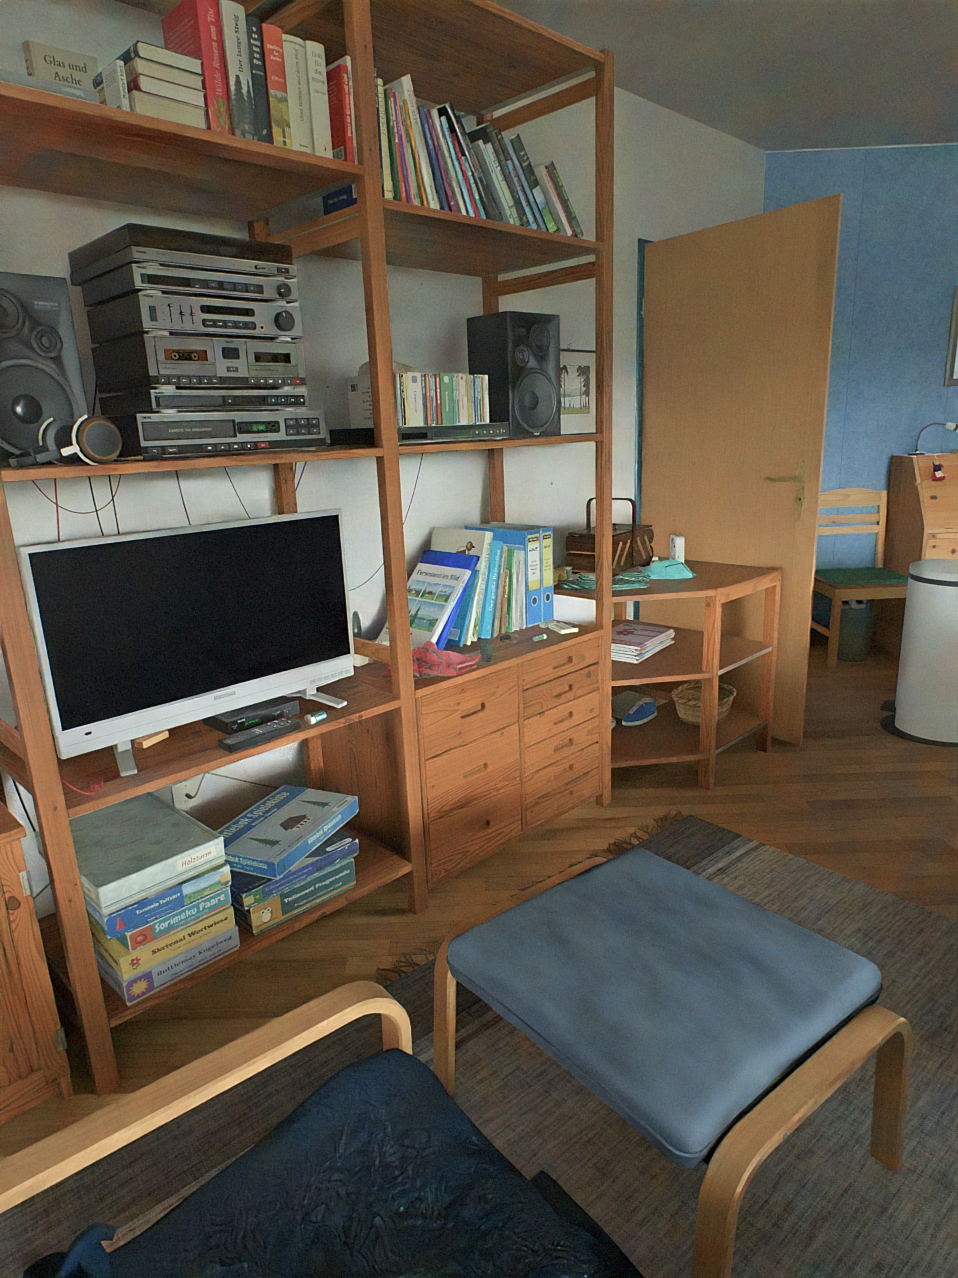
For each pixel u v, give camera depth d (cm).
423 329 264.1
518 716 238.3
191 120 147.4
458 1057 169.6
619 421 346.1
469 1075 164.8
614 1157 145.2
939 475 402.0
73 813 150.6
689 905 151.1
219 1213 96.3
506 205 202.3
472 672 220.1
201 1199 98.2
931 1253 126.5
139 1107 97.0
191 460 155.4
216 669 181.6
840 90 322.3
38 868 205.9
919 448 430.7
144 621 168.2
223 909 178.9
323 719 191.4
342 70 165.6
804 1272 124.5
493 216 200.1
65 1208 139.7
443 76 222.2
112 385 168.3
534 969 135.1
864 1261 125.7
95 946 176.6
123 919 162.3
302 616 195.4
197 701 180.1
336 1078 110.6
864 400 424.1
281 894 190.7
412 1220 91.5
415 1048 172.6
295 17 178.9
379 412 185.3
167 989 170.9
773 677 309.9
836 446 430.5
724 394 317.6
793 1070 120.5
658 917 147.5
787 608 313.4
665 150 337.8
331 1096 108.1
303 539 192.0
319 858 197.0
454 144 188.7
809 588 304.2
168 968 171.1
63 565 155.2
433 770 216.3
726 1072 112.8
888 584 406.2
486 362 232.4
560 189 215.7
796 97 327.6
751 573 293.4
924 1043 168.3
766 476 309.6
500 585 253.1
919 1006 178.7
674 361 333.6
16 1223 137.4
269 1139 104.4
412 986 191.8
